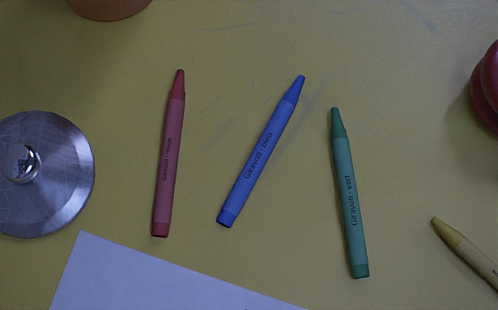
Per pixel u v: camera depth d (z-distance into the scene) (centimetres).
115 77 36.9
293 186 35.3
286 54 37.3
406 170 35.6
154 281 33.8
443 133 36.2
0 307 33.4
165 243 34.4
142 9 37.8
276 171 35.5
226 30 37.7
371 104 36.6
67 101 36.5
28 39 37.5
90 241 34.3
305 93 36.7
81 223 34.7
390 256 34.4
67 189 34.4
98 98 36.5
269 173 35.5
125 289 33.7
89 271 33.9
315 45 37.5
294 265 34.2
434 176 35.5
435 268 34.2
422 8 38.3
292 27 37.8
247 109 36.4
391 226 34.8
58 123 35.4
